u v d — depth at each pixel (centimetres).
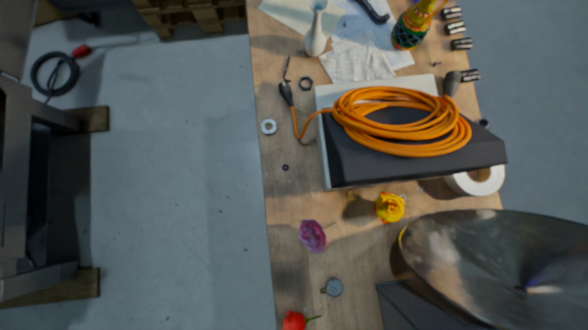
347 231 77.9
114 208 165.4
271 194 79.5
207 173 169.0
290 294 75.1
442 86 85.1
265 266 160.3
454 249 65.2
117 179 168.3
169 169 169.4
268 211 78.8
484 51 183.0
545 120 175.3
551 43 184.1
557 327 39.9
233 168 169.6
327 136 64.6
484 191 74.5
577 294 49.8
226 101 176.7
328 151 65.7
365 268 76.3
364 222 78.3
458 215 76.2
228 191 167.3
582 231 61.5
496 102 177.2
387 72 85.1
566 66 181.4
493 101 177.3
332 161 61.1
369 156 50.5
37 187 153.9
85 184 167.7
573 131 174.2
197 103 176.4
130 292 157.7
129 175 168.7
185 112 175.4
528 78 179.9
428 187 80.0
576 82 179.6
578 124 175.0
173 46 182.8
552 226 65.7
